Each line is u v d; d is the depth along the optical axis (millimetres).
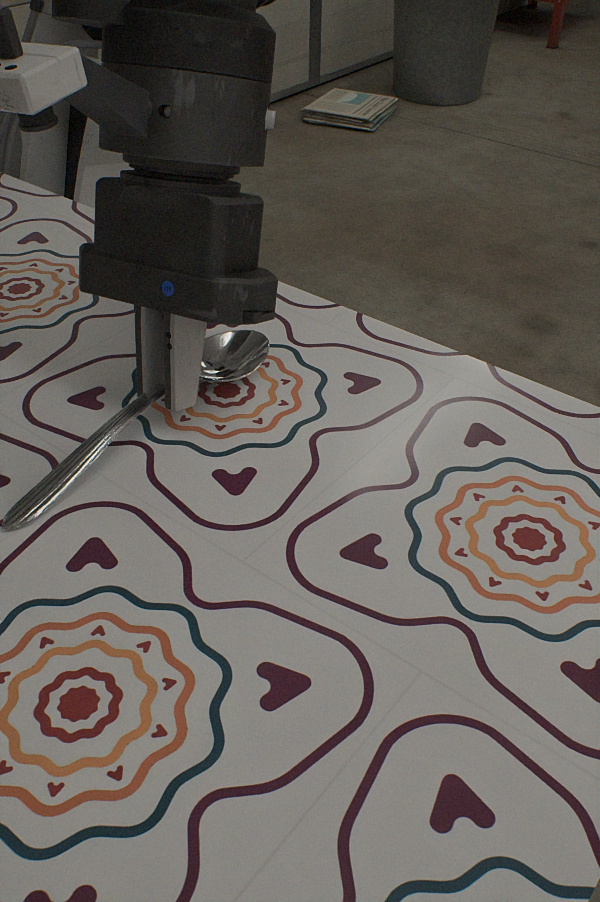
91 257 467
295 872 302
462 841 311
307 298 624
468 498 457
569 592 406
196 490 459
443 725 349
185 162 426
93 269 468
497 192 2778
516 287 2274
